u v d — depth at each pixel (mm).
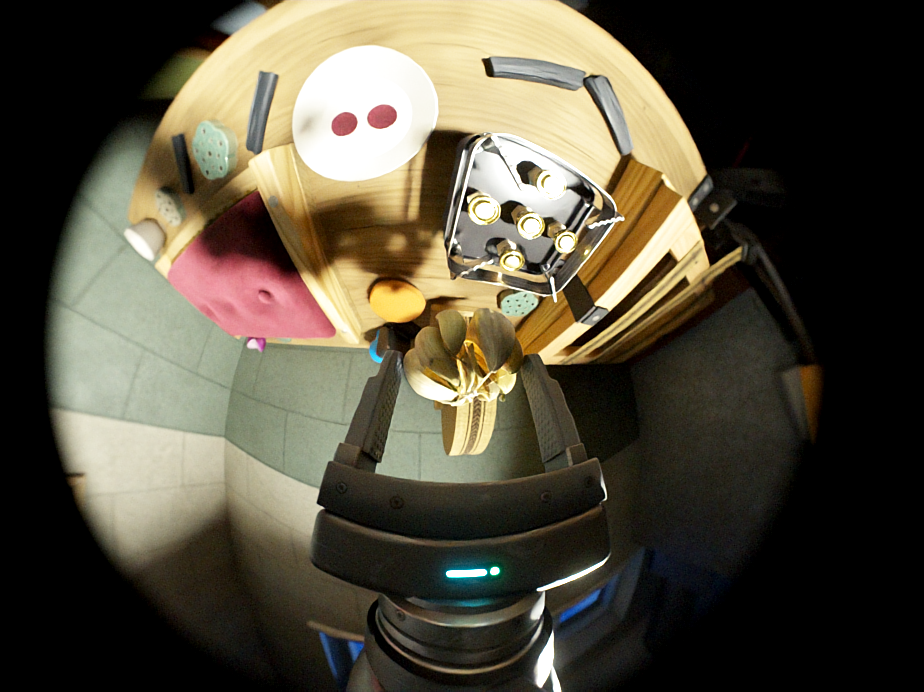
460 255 129
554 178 57
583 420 423
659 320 194
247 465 262
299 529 213
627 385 484
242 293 142
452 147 87
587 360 332
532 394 101
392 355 116
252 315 187
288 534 189
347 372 454
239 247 86
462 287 264
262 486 247
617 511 225
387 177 115
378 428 80
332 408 406
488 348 101
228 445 265
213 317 181
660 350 320
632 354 302
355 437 71
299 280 170
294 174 72
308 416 386
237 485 207
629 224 73
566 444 61
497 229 122
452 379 103
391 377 103
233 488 193
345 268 223
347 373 452
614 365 525
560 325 231
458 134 74
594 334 367
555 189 64
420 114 52
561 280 131
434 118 53
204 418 200
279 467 298
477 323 103
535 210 98
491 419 208
